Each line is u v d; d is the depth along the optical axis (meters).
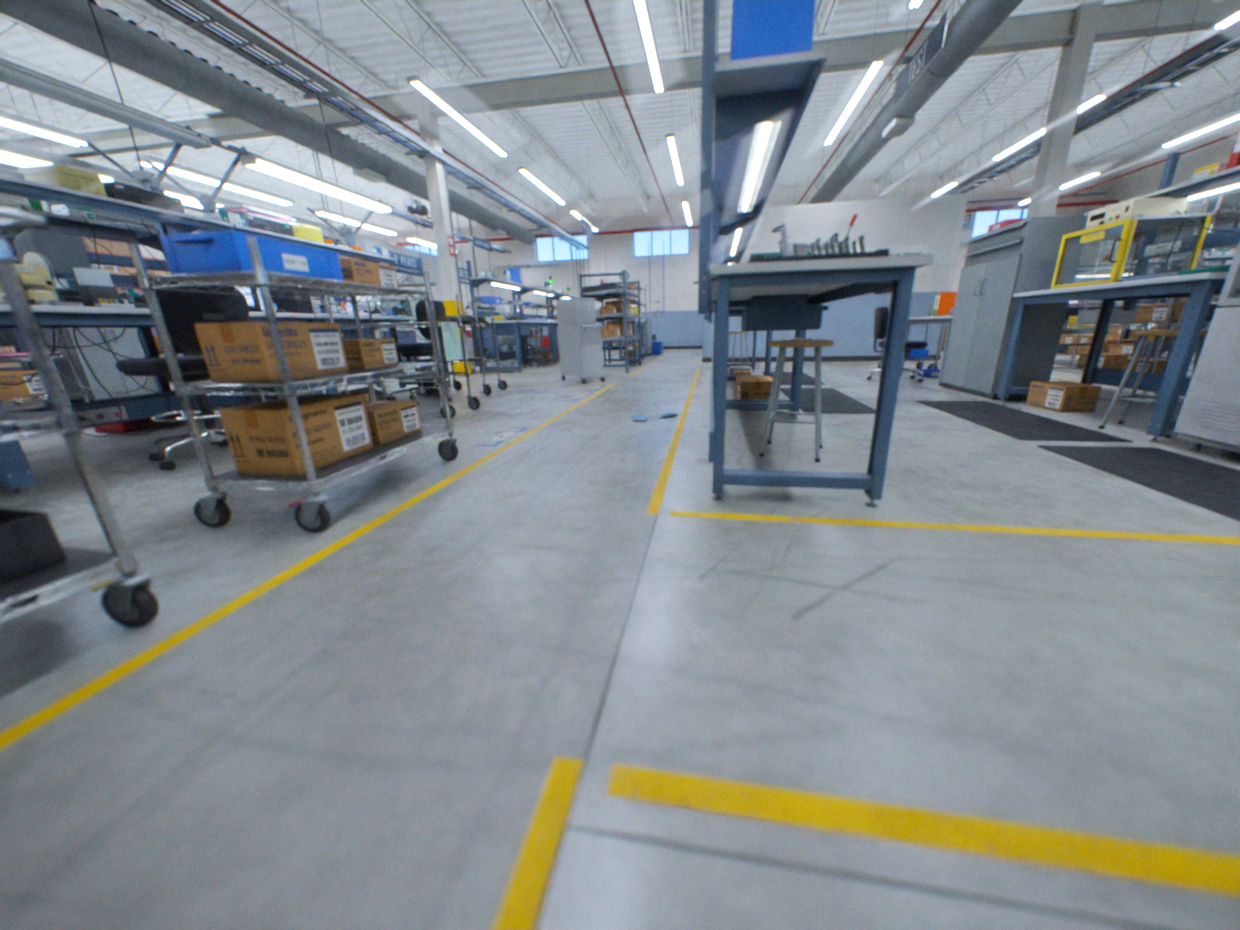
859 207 7.550
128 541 1.560
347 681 0.907
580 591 1.200
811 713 0.807
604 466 2.286
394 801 0.672
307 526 1.582
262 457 1.594
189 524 1.691
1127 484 1.875
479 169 10.727
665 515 1.673
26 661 0.985
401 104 6.228
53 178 2.495
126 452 2.795
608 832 0.626
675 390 4.976
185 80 4.517
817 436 2.249
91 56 5.984
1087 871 0.567
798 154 10.221
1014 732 0.761
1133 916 0.524
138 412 2.983
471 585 1.240
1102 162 11.182
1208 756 0.712
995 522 1.552
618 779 0.696
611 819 0.641
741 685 0.874
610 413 3.713
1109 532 1.457
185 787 0.700
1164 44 6.415
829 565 1.300
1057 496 1.766
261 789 0.695
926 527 1.523
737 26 1.397
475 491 1.970
